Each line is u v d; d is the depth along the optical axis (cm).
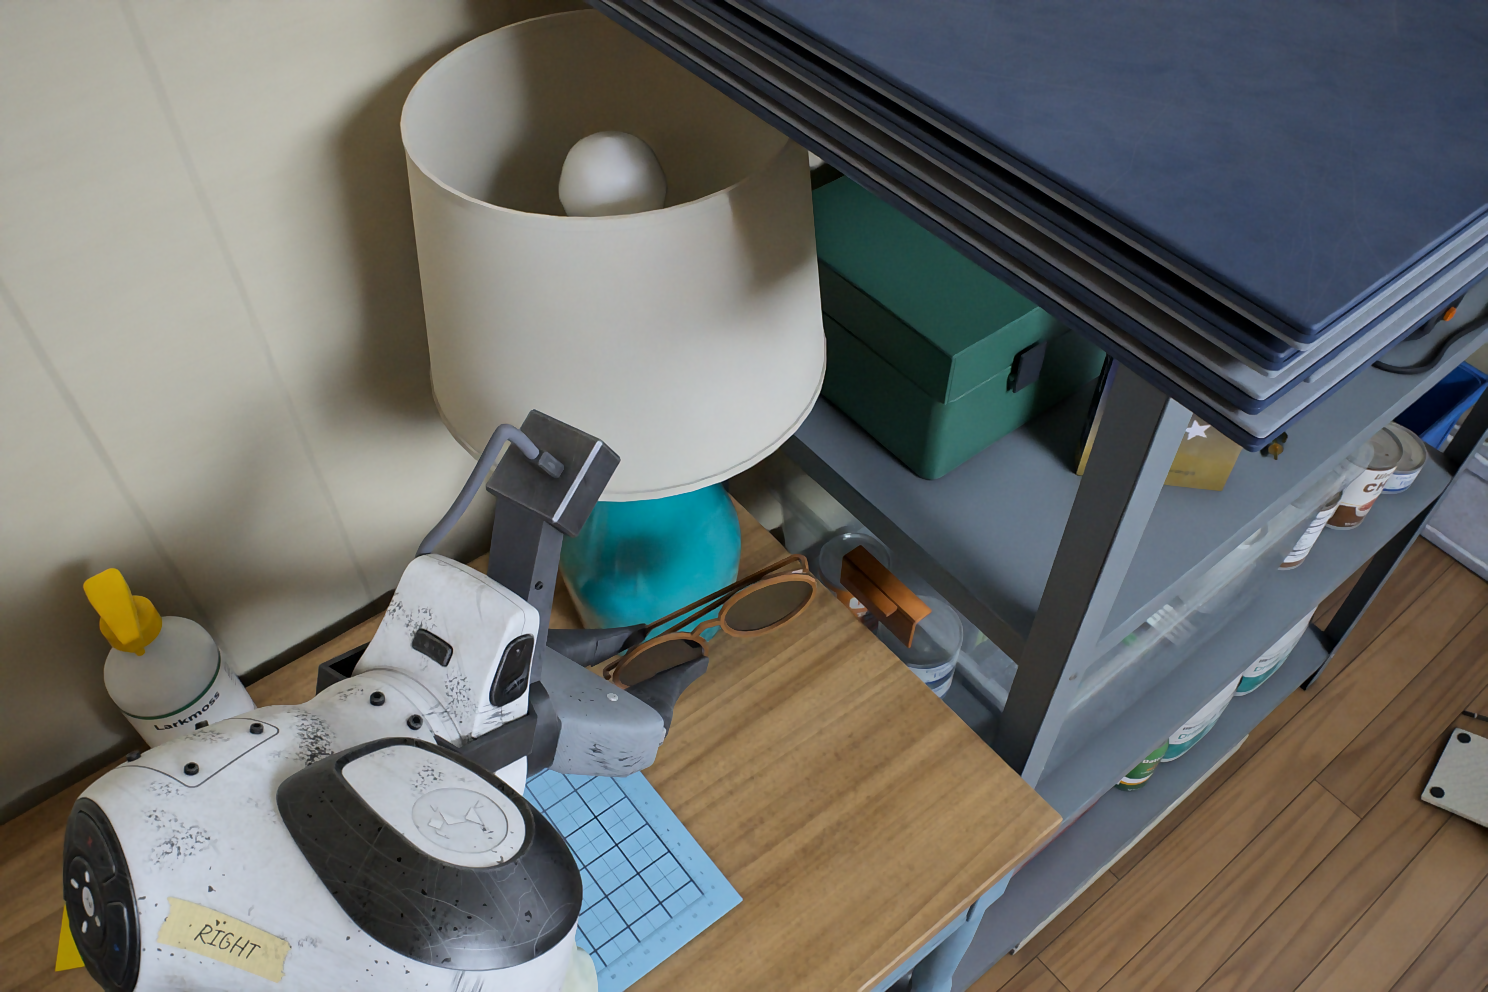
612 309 53.9
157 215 61.3
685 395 58.3
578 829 77.0
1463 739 167.8
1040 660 74.6
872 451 86.4
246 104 60.7
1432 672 177.9
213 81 58.9
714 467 62.3
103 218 59.5
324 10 60.3
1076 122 37.0
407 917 35.1
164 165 59.9
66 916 73.0
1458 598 187.3
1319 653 168.7
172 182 60.8
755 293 56.9
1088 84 38.6
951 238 40.6
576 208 59.2
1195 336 34.6
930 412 79.1
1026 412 86.6
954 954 95.1
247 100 60.6
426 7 63.8
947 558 79.7
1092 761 113.5
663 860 75.6
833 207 84.8
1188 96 38.1
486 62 62.9
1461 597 187.4
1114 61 39.7
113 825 36.3
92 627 75.4
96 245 60.2
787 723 82.6
